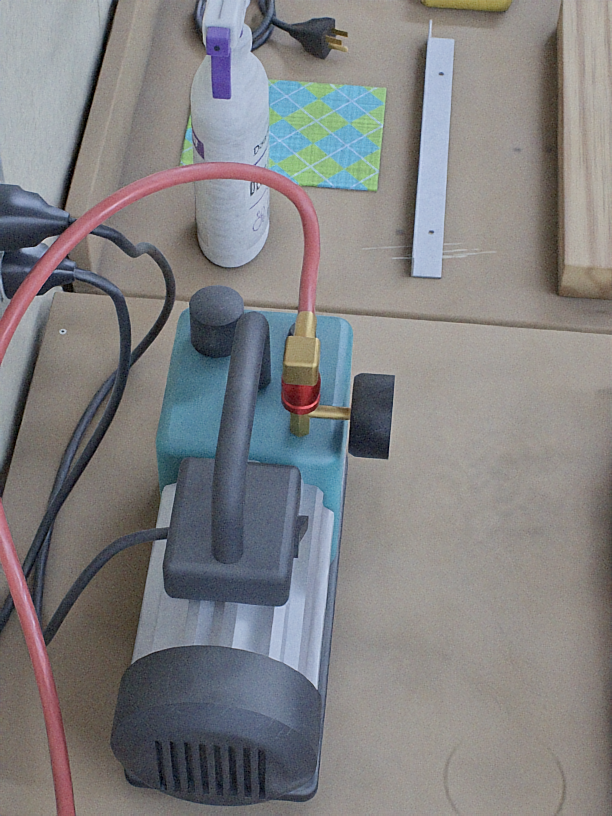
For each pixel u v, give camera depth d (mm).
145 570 1096
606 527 1124
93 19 1373
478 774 1008
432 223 1371
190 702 880
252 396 907
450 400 1191
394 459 1157
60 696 1037
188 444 987
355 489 1140
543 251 1356
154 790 998
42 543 1079
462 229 1370
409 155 1425
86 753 1012
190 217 1373
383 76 1489
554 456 1161
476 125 1451
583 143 1382
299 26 1499
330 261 1345
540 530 1122
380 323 1237
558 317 1311
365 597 1086
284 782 921
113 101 1343
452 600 1086
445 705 1037
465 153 1428
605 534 1121
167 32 1523
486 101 1471
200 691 883
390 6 1552
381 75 1490
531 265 1346
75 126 1334
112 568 1097
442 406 1188
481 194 1396
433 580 1095
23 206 897
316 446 987
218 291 1018
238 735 884
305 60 1501
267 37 1513
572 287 1314
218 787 944
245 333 931
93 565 944
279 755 897
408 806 994
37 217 896
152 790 998
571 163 1367
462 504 1134
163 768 936
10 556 930
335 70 1493
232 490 876
